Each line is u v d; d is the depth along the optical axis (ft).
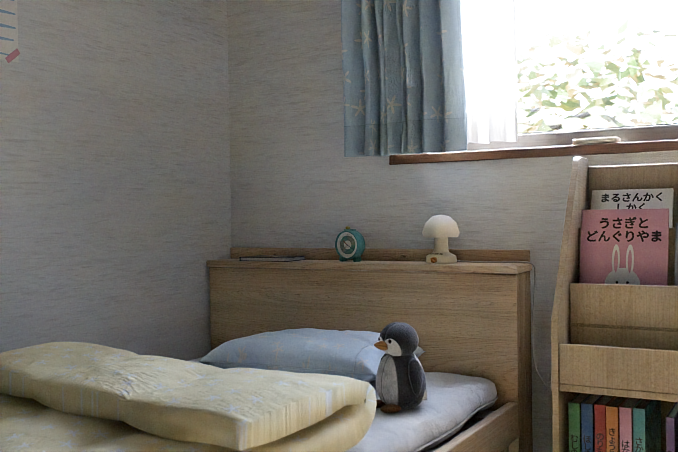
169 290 8.069
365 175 8.098
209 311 8.609
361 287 7.625
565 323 6.009
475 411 6.377
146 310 7.785
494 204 7.442
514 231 7.355
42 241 6.728
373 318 7.569
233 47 8.869
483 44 7.363
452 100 7.204
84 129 7.128
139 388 4.706
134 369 5.059
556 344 5.828
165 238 8.022
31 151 6.638
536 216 7.252
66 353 5.708
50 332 6.794
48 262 6.780
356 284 7.650
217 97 8.747
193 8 8.412
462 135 7.263
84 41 7.134
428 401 6.013
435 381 6.903
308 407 4.323
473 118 7.278
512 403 6.856
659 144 6.658
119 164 7.489
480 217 7.512
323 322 7.840
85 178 7.134
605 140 6.890
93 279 7.208
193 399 4.269
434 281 7.255
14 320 6.486
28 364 5.428
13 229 6.483
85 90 7.140
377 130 7.763
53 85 6.837
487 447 6.226
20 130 6.546
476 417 6.695
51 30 6.822
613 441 5.777
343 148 8.215
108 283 7.363
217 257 8.731
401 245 7.919
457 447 5.690
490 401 6.722
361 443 4.995
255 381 4.549
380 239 8.031
